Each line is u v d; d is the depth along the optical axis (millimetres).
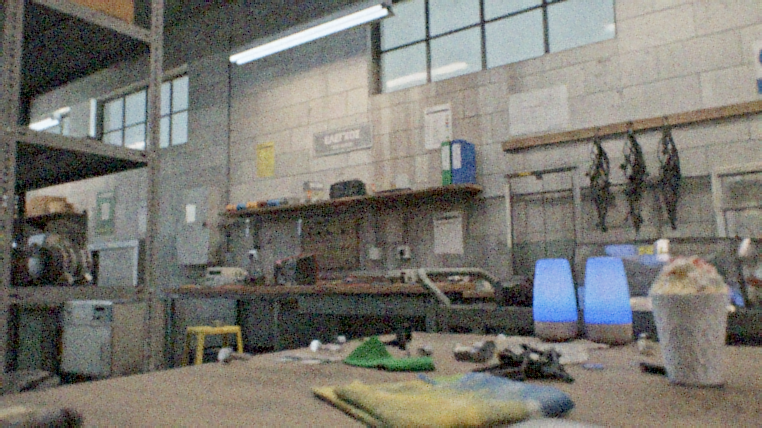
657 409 573
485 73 3837
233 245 5135
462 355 932
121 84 6412
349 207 4412
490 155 3769
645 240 1393
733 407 575
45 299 1492
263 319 4845
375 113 4340
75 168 2019
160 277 5716
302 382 764
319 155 4624
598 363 879
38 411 618
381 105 4313
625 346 1081
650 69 3246
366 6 3849
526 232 3590
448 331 1465
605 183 3259
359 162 4391
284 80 4929
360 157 4389
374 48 4526
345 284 3847
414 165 4106
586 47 3464
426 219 4010
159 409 617
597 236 3339
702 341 680
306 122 4742
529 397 564
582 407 588
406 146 4155
